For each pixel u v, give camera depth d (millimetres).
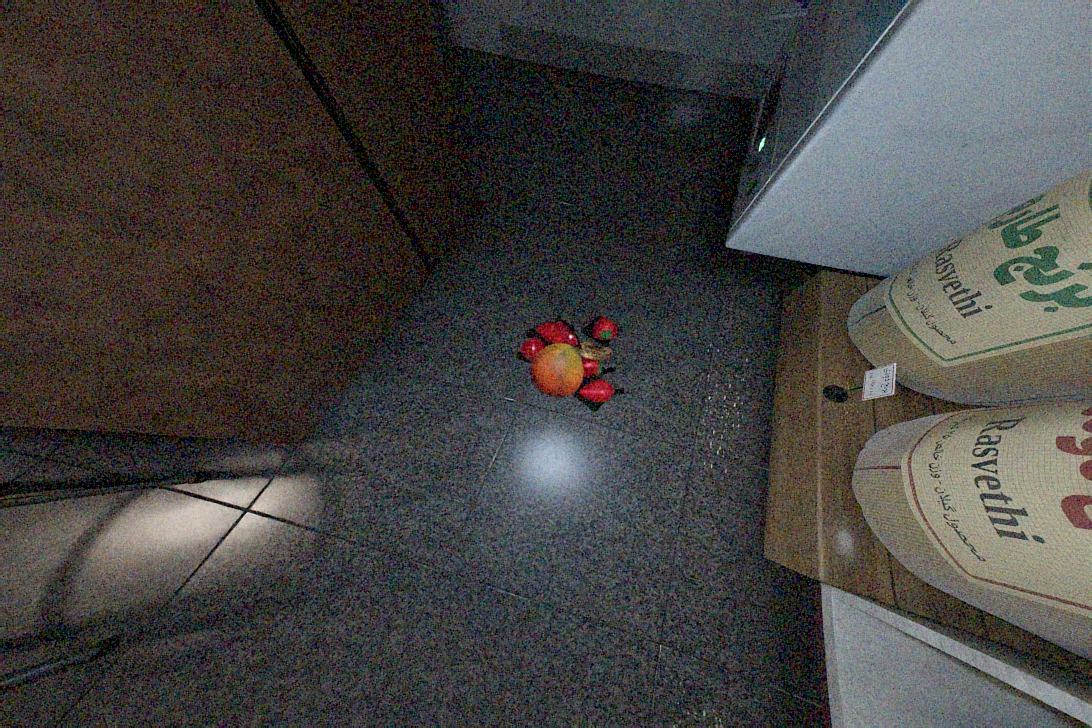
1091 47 413
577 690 468
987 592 353
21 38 262
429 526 554
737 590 525
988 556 331
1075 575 287
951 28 412
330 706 458
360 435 621
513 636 491
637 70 1211
